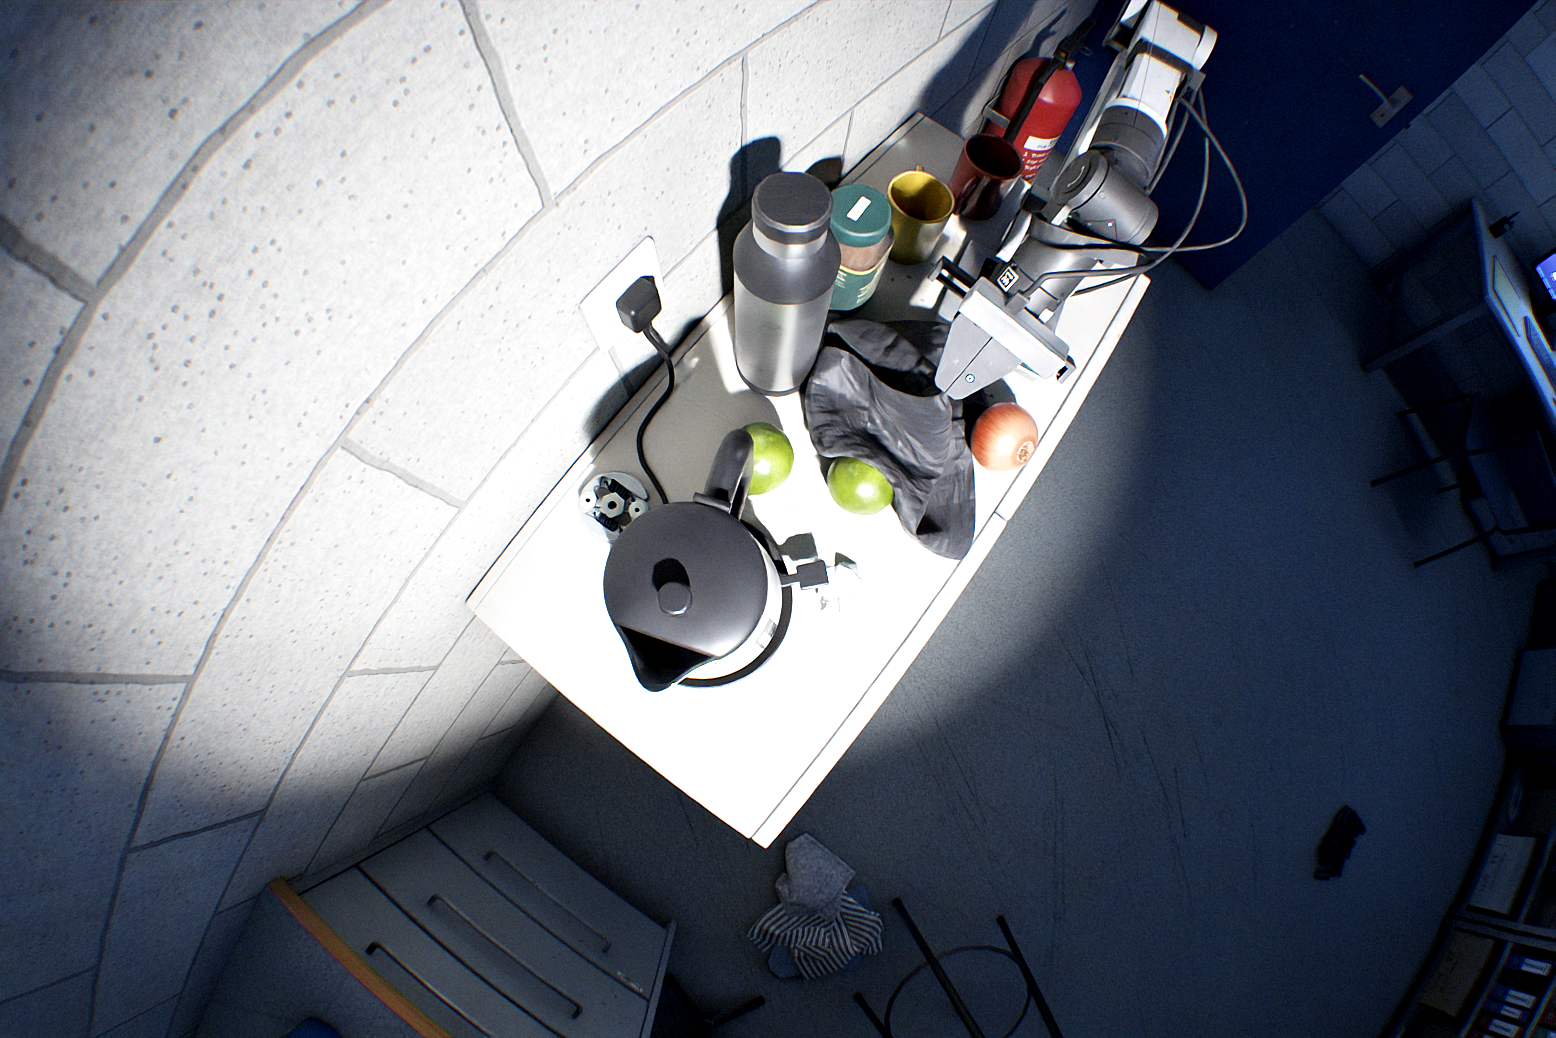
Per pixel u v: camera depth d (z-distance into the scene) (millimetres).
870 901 1392
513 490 591
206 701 312
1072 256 437
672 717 632
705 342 708
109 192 111
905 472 652
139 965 290
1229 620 1573
